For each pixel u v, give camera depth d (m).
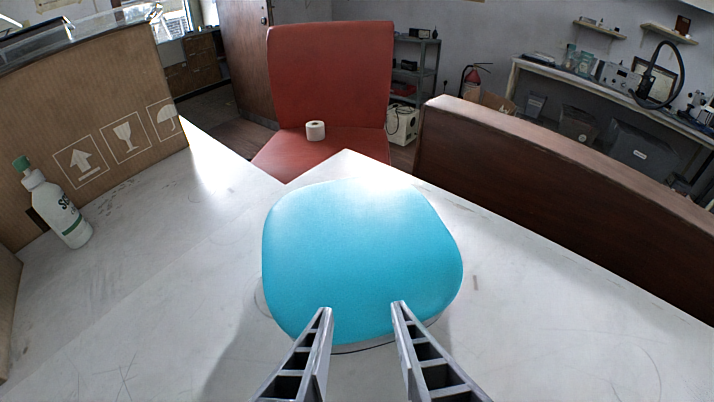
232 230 0.219
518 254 0.196
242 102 2.182
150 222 0.250
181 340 0.137
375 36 0.823
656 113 0.864
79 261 0.195
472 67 1.939
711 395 0.065
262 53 1.598
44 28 0.153
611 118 1.330
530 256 0.194
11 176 0.162
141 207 0.271
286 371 0.054
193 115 2.558
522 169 0.283
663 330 0.117
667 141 1.166
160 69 0.294
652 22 0.809
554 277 0.175
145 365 0.118
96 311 0.156
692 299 0.161
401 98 2.315
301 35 0.830
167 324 0.144
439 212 0.238
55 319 0.138
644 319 0.129
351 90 0.937
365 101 0.957
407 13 2.111
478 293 0.171
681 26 0.739
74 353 0.108
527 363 0.127
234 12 1.532
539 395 0.109
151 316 0.147
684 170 1.101
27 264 0.176
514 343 0.139
